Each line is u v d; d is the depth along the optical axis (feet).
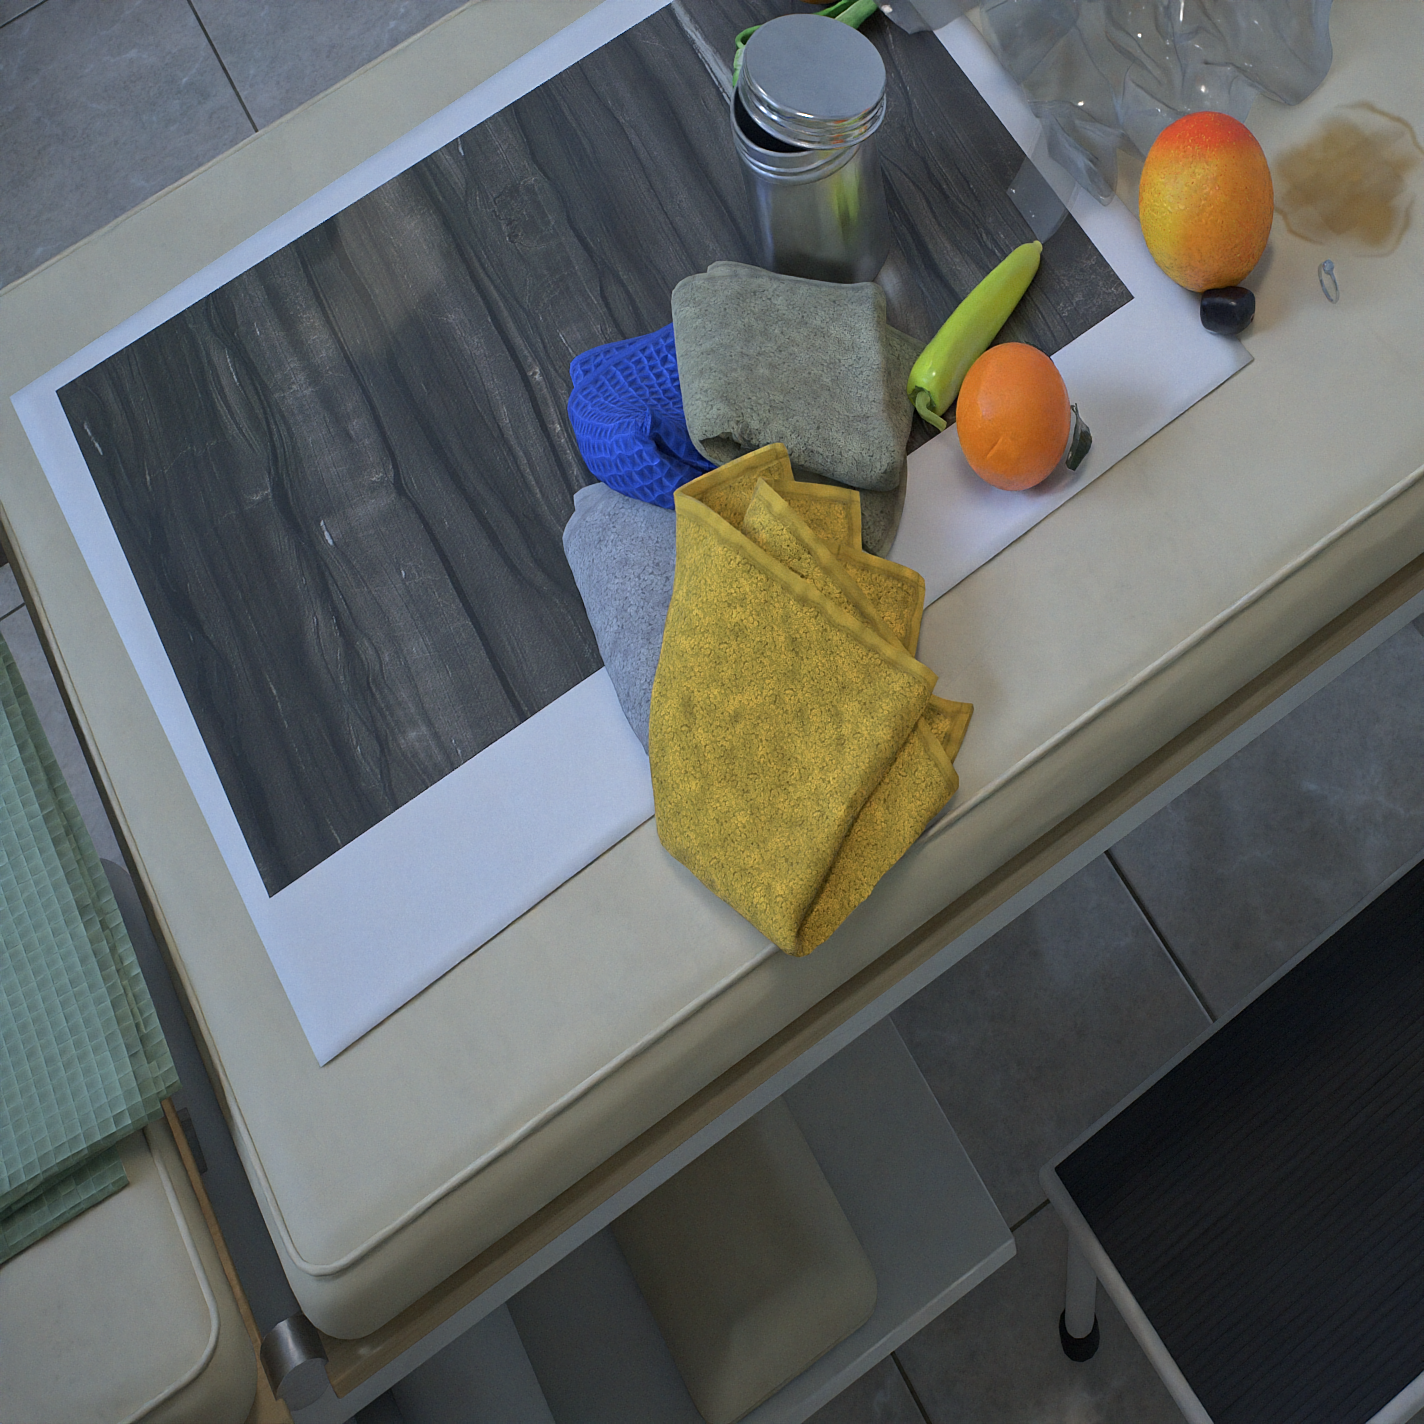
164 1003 6.331
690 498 4.952
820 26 5.402
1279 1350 6.028
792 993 4.854
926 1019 7.361
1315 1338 6.031
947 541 5.167
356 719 5.139
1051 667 4.993
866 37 5.901
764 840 4.772
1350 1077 6.344
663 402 5.295
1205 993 7.286
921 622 5.085
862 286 5.434
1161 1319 6.103
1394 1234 6.131
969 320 5.321
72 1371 4.534
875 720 4.833
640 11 6.045
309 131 6.005
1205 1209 6.224
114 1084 4.722
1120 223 5.524
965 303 5.345
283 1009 4.842
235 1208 5.996
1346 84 5.644
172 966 4.983
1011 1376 6.809
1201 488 5.156
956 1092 7.236
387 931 4.887
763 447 5.025
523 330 5.595
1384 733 7.629
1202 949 7.356
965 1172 6.164
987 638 5.046
